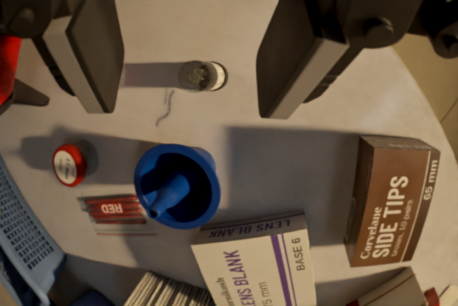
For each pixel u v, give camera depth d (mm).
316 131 204
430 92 888
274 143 211
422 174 157
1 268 268
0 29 117
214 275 214
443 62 833
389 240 173
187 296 243
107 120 230
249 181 222
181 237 247
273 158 214
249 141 214
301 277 201
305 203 219
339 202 214
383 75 183
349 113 196
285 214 221
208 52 202
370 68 184
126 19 204
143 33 205
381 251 176
